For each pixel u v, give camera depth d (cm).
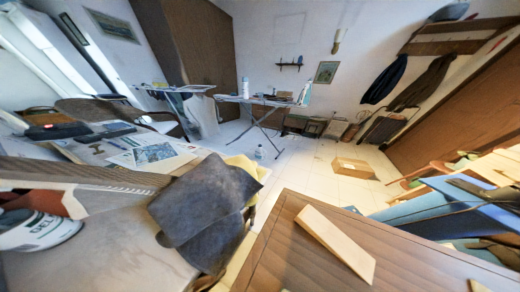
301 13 155.0
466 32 117.8
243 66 230.3
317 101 215.6
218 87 219.1
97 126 52.9
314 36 163.7
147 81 171.7
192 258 15.1
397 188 118.4
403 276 14.0
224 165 27.5
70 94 182.4
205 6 151.0
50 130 38.5
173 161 32.6
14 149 20.5
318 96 209.6
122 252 15.6
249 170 26.7
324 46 165.9
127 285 13.1
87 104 104.6
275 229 17.7
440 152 110.2
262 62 211.8
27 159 14.2
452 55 127.2
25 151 21.7
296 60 189.4
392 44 140.9
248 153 161.3
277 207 21.0
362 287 13.0
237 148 172.0
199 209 17.7
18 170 11.6
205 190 18.0
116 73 145.7
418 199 43.5
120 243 16.4
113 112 119.8
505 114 82.3
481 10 108.3
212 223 18.2
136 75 160.0
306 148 185.5
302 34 167.3
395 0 122.4
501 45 104.2
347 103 198.3
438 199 37.7
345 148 194.1
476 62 117.7
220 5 184.6
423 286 13.3
